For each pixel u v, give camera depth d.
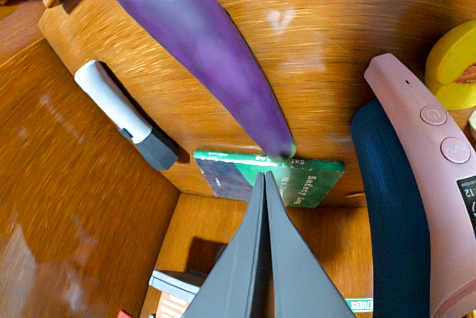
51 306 0.111
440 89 0.067
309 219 0.324
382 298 0.058
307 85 0.134
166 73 0.152
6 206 0.095
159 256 0.341
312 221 0.320
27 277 0.097
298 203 0.302
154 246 0.338
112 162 0.252
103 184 0.234
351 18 0.082
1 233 0.084
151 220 0.337
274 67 0.128
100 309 0.180
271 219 0.055
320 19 0.090
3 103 0.093
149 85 0.168
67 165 0.177
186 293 0.195
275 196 0.063
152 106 0.195
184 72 0.148
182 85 0.161
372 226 0.091
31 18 0.442
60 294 0.130
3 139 0.097
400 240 0.064
